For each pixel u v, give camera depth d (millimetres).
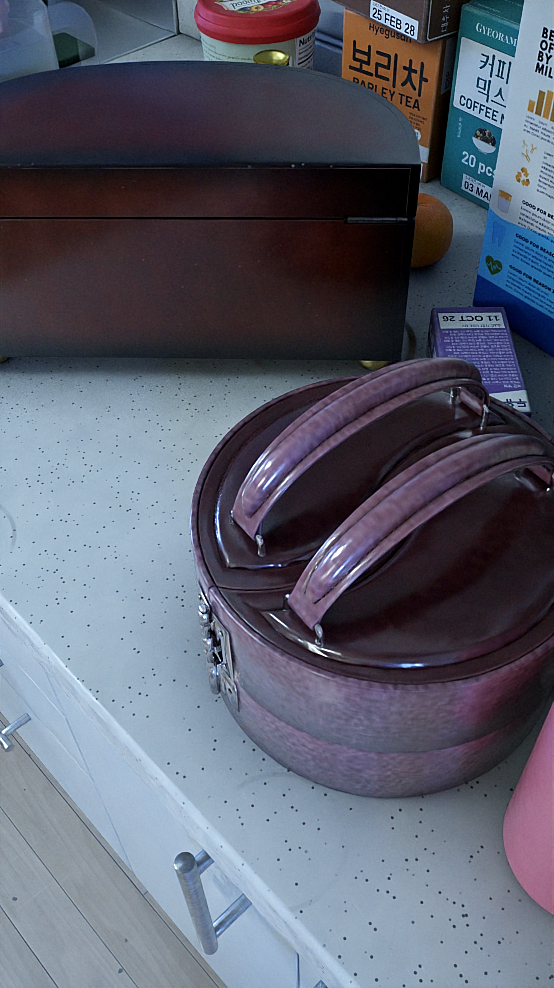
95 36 1024
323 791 415
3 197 512
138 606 488
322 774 406
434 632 346
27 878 1214
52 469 558
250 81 559
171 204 510
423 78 716
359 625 348
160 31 1028
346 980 362
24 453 568
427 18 661
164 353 595
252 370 617
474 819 405
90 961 1142
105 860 1228
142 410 593
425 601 354
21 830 1258
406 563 369
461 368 391
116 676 459
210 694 451
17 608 489
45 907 1188
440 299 666
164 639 473
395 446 415
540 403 588
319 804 411
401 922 376
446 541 375
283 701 370
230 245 529
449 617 350
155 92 552
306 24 766
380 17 699
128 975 1130
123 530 524
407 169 487
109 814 953
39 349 597
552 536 376
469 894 383
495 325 582
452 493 333
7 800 1288
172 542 517
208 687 453
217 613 371
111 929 1167
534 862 356
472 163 733
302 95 544
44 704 853
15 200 513
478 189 742
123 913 1181
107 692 453
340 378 451
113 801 865
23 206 516
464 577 361
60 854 1235
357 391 364
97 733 704
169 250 534
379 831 402
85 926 1171
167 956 1144
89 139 513
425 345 630
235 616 357
